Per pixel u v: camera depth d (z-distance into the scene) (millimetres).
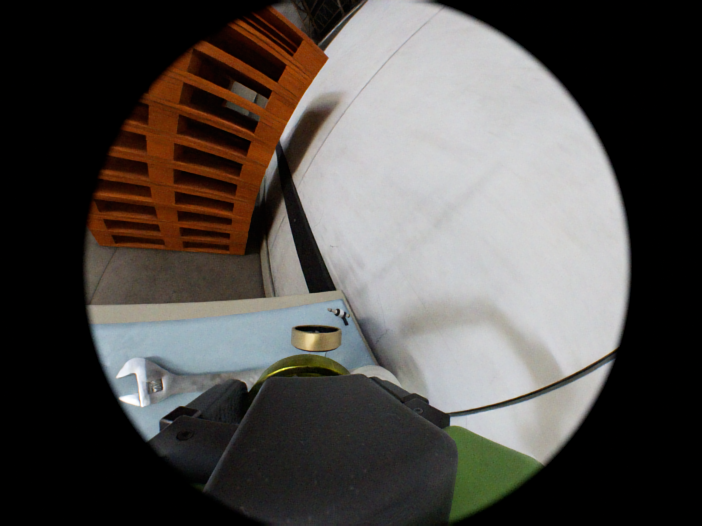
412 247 293
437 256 256
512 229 163
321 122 662
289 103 442
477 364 184
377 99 364
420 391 249
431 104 238
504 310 168
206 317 148
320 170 586
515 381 132
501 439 111
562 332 97
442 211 249
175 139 275
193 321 131
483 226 197
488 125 163
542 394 94
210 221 739
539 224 131
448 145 228
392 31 283
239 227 874
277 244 935
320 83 867
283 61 271
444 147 234
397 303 311
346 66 563
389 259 331
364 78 420
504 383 144
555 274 114
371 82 387
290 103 444
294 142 992
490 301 186
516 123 125
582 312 78
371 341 354
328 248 497
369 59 402
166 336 94
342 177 468
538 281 133
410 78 266
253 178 671
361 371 165
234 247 981
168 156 300
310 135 748
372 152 376
